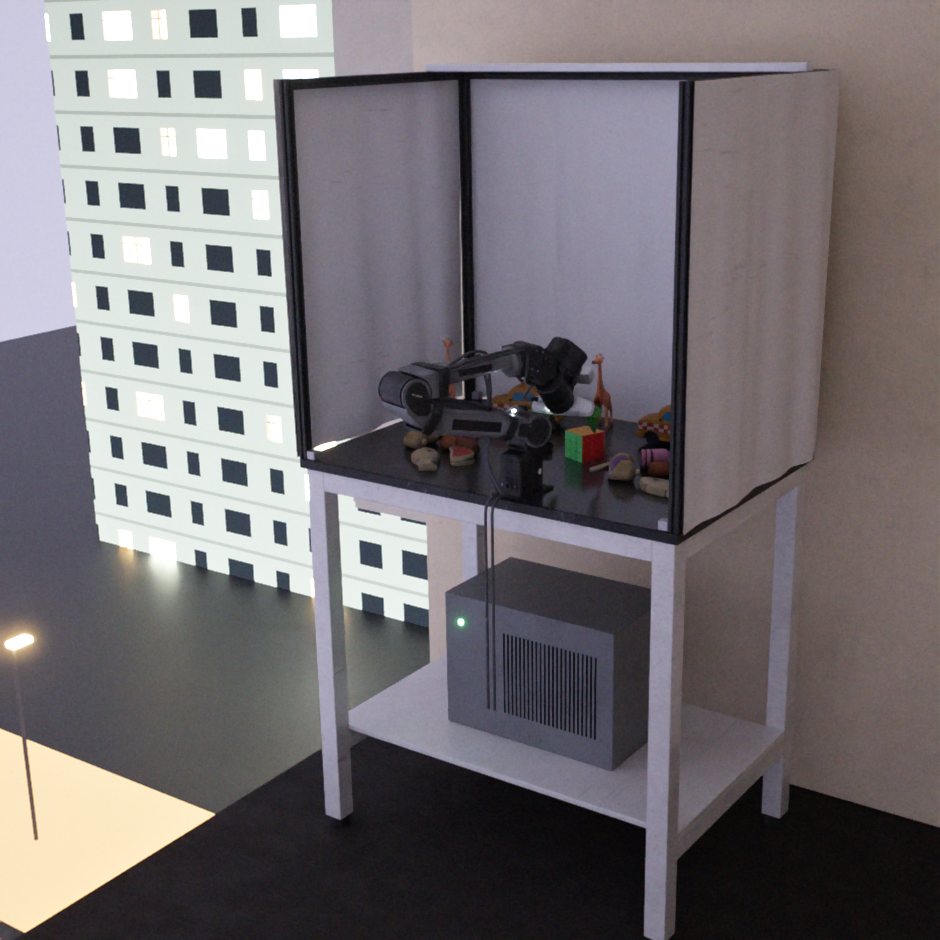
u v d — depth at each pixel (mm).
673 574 2459
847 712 3146
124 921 2818
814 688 3178
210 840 3097
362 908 2846
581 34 3098
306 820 3169
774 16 2845
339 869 2981
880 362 2901
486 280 3270
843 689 3137
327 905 2858
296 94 2745
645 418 2940
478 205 3232
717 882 2911
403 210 3067
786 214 2551
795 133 2532
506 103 3114
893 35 2722
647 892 2670
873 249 2850
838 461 3008
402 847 3057
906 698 3057
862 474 2984
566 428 3079
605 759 2877
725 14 2902
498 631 2956
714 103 2257
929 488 2909
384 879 2943
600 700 2846
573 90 3009
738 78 2309
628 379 3109
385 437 3036
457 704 3075
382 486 2800
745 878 2923
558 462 2838
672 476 2399
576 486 2686
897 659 3046
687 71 2692
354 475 2822
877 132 2786
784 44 2848
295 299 2795
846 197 2854
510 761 2924
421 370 2456
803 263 2660
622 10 3029
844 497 3021
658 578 2479
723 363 2431
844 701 3144
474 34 3252
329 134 2831
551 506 2576
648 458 2757
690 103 2213
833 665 3137
